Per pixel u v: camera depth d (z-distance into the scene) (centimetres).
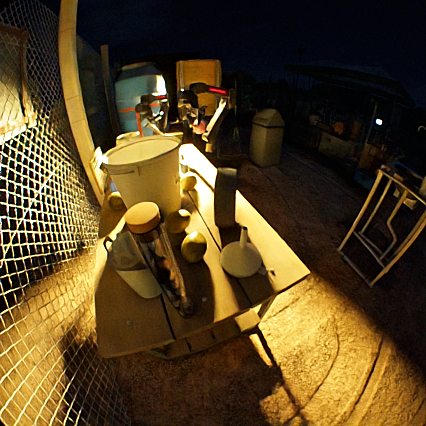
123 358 73.4
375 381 50.9
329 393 55.4
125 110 127.1
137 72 109.5
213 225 60.8
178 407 55.6
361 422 31.4
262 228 59.7
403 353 57.0
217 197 47.2
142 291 37.0
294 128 358.5
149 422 45.3
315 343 81.8
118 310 36.7
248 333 90.8
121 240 37.9
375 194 209.6
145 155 64.5
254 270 45.7
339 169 265.4
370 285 105.0
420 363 42.8
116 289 41.1
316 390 58.9
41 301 87.2
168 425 45.9
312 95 965.4
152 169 46.0
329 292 107.5
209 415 53.1
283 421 47.5
